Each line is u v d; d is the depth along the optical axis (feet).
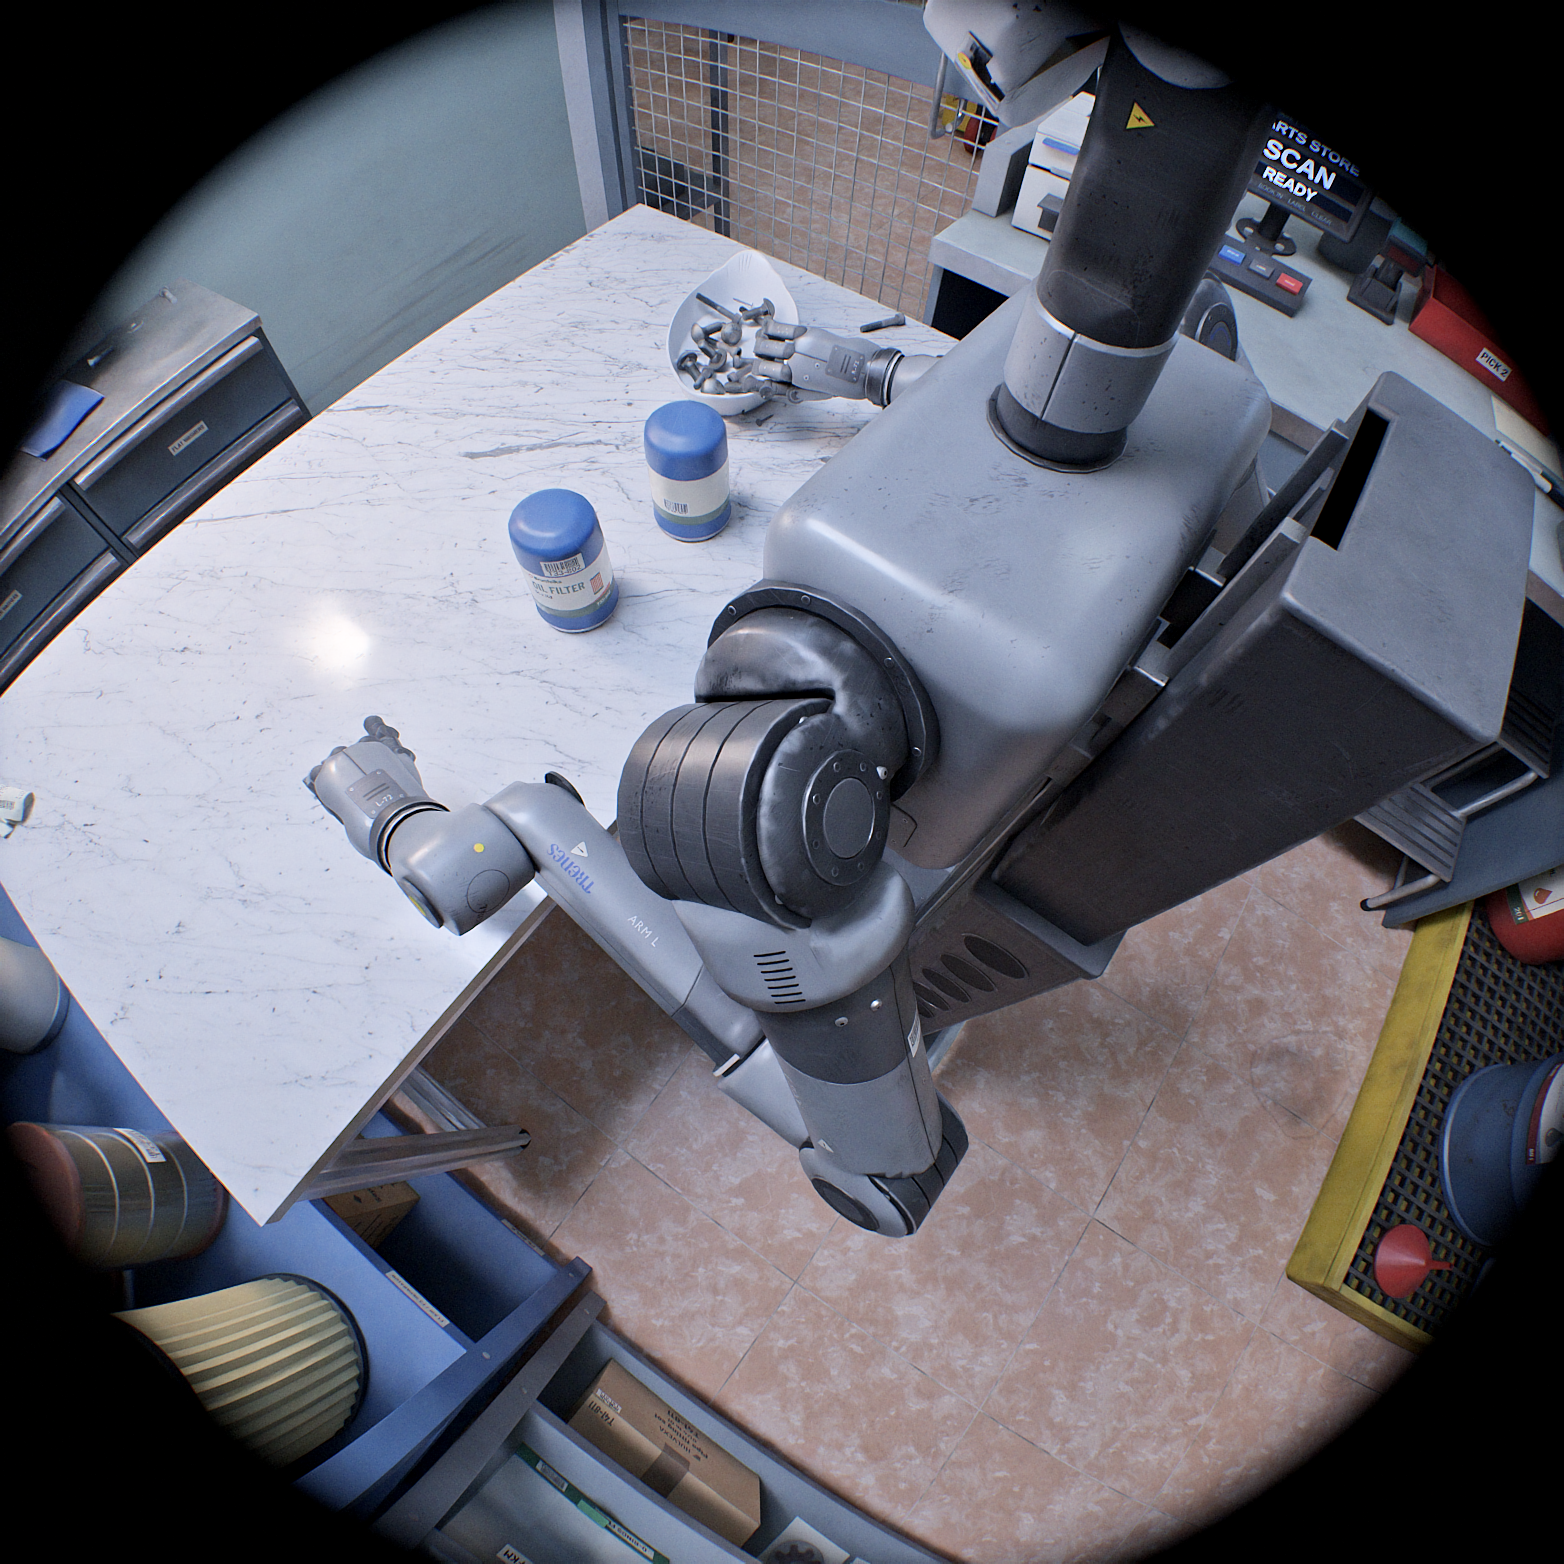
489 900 1.613
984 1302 4.099
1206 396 1.154
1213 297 1.395
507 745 2.482
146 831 2.309
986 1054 4.663
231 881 2.258
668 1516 2.384
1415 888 4.625
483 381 3.179
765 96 9.623
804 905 0.957
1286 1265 4.180
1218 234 0.746
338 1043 2.087
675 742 1.015
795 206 8.307
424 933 2.226
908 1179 1.437
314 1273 2.491
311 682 2.551
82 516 3.408
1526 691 4.128
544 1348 3.023
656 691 2.584
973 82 0.679
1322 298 3.290
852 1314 4.059
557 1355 3.041
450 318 5.341
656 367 3.238
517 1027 4.619
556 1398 3.481
